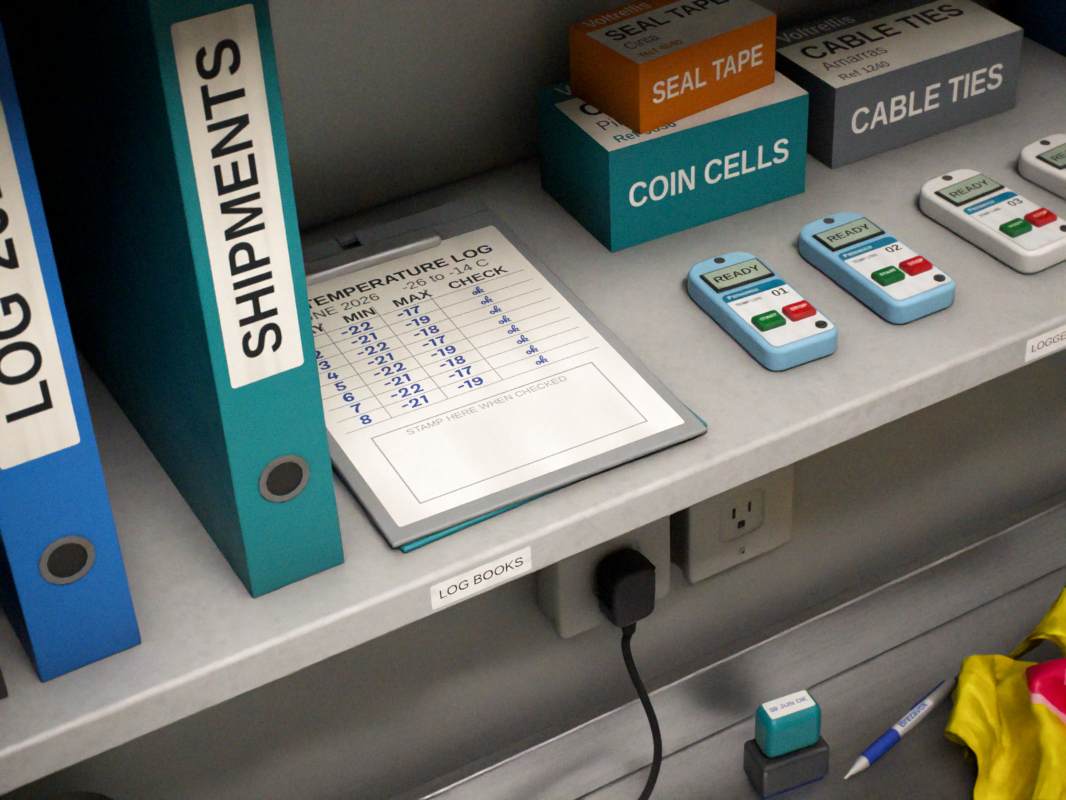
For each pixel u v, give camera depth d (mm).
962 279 951
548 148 1018
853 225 968
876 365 895
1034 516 1463
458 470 831
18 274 650
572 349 900
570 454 838
